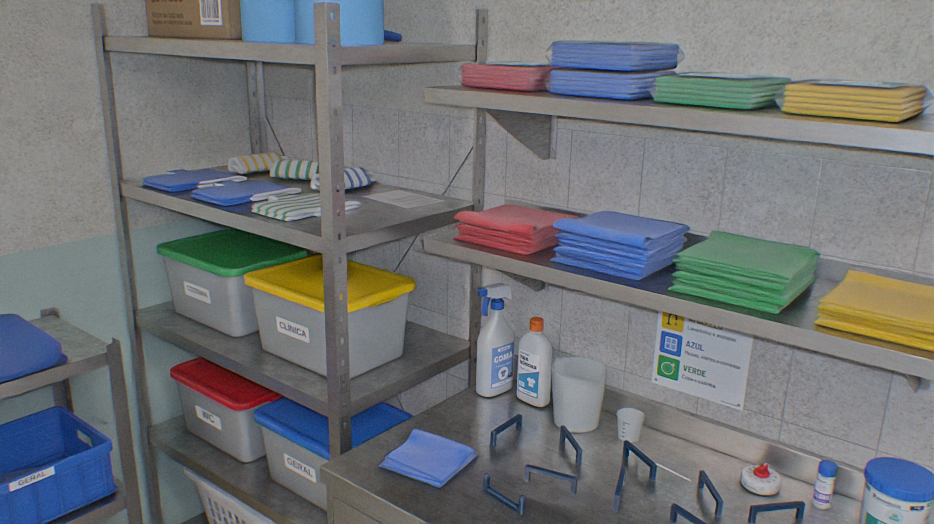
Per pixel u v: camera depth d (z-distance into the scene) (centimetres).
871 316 117.8
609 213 161.2
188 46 175.2
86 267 214.1
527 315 194.5
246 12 171.7
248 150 247.6
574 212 178.3
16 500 178.7
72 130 203.6
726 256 137.2
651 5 156.5
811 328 121.8
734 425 165.5
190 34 192.9
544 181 182.4
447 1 188.5
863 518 137.2
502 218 166.3
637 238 140.5
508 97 147.0
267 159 226.4
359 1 158.7
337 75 149.5
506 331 186.6
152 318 217.8
